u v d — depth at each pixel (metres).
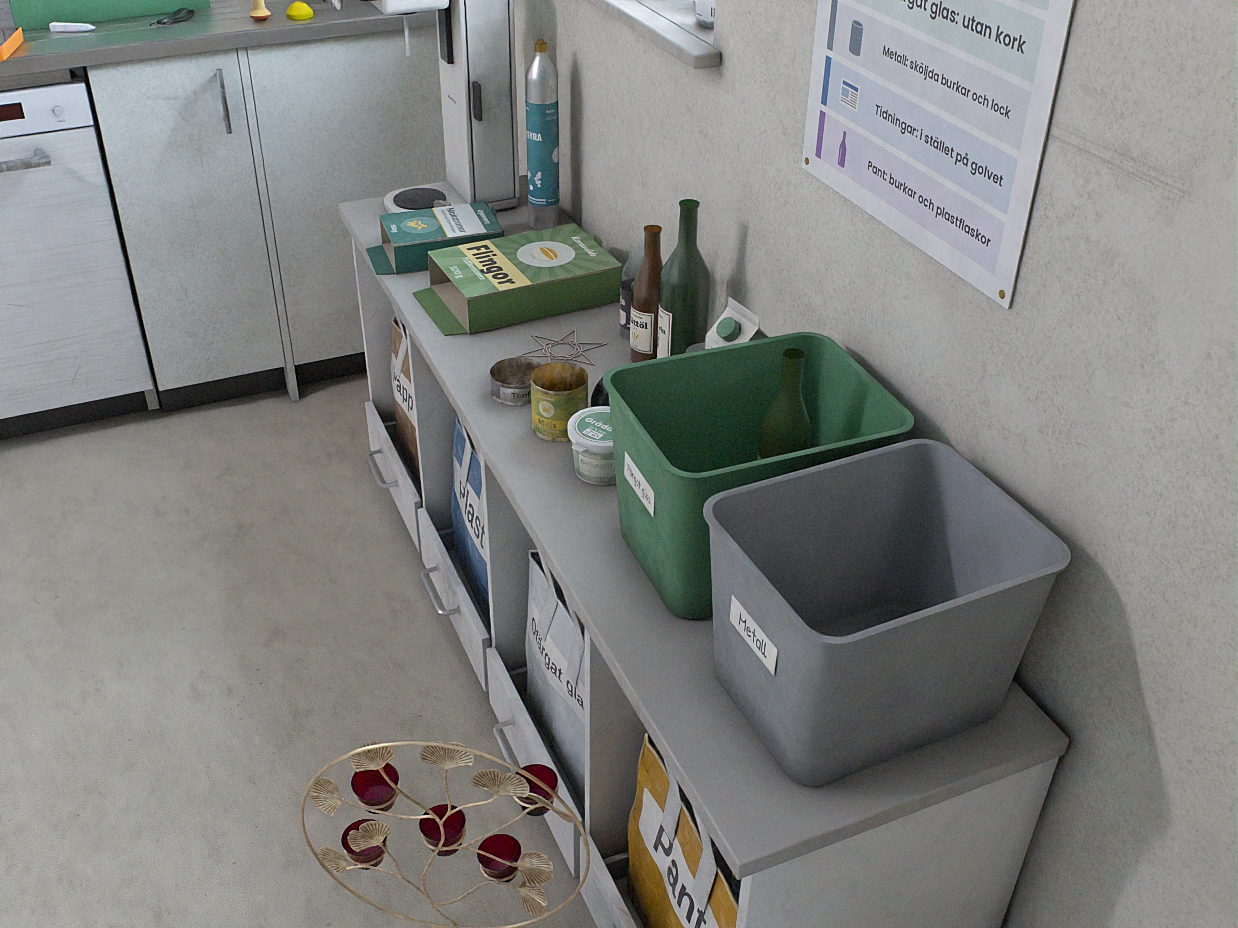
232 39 2.464
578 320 2.061
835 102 1.473
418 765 2.062
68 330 2.673
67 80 2.402
